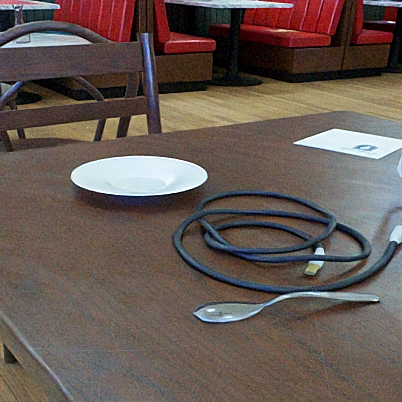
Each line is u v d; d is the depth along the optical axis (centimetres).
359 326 44.9
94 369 39.2
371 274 52.1
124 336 42.8
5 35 125.5
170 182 71.3
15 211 63.7
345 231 61.3
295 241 58.7
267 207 66.9
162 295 48.3
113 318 45.0
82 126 354.8
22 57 115.5
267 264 53.9
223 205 67.1
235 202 68.0
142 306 46.7
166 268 52.7
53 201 66.7
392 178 77.6
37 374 40.6
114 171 73.3
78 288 49.0
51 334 42.8
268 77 532.4
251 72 549.0
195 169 73.3
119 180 72.6
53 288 48.9
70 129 347.6
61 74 120.7
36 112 120.0
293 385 38.3
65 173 75.8
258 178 76.1
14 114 117.6
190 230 60.4
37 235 58.3
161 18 423.0
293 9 535.7
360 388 38.2
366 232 61.2
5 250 55.1
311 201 67.4
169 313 45.8
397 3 536.2
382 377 39.3
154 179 73.3
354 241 59.1
